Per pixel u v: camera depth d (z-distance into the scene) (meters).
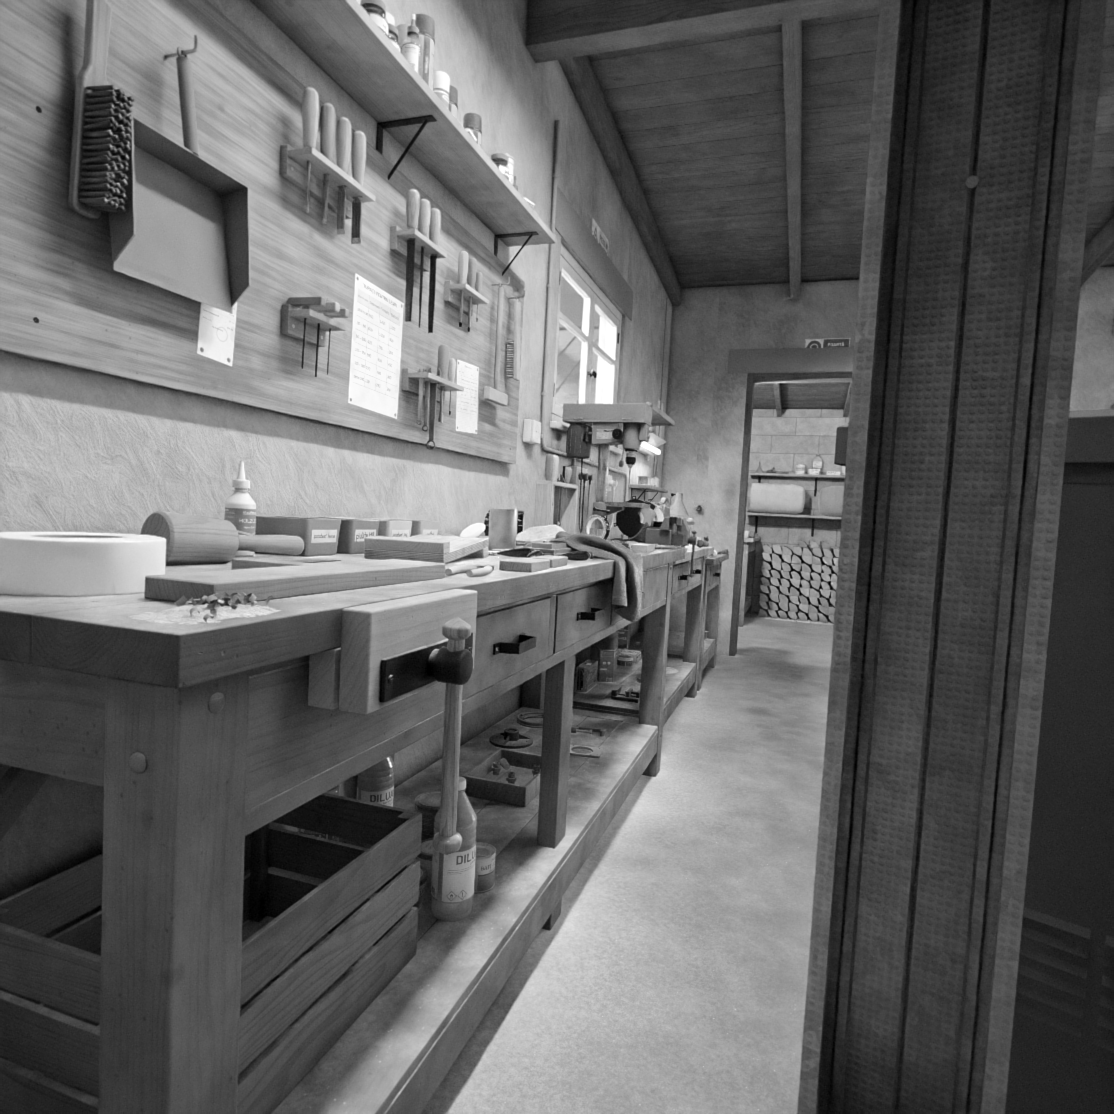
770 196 3.993
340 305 1.602
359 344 1.677
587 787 2.070
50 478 1.044
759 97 3.171
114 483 1.141
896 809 0.257
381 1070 0.992
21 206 0.952
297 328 1.448
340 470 1.692
